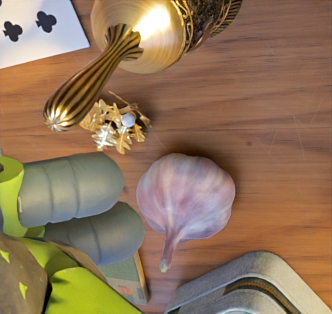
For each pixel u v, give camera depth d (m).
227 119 0.396
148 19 0.295
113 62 0.285
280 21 0.350
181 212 0.391
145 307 0.515
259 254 0.440
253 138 0.397
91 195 0.148
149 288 0.501
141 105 0.410
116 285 0.499
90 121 0.418
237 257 0.454
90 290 0.072
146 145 0.426
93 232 0.160
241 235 0.442
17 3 0.396
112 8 0.299
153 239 0.470
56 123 0.251
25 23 0.402
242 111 0.389
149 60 0.306
